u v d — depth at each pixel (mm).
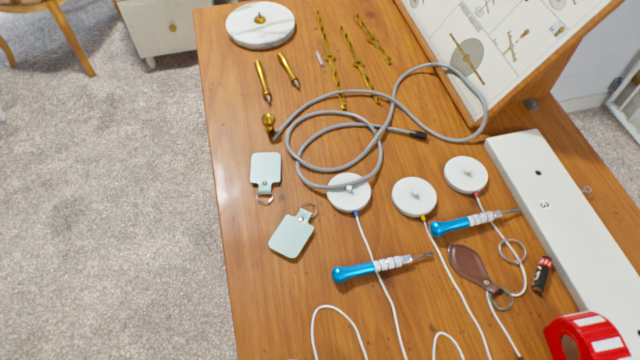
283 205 606
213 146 666
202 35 820
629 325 494
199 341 1324
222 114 704
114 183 1656
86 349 1308
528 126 691
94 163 1710
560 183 607
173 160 1720
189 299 1399
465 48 715
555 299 530
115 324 1351
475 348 497
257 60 779
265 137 676
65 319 1359
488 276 544
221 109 710
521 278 545
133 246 1505
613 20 1468
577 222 571
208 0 1766
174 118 1848
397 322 514
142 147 1757
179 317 1365
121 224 1554
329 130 685
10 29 2200
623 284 522
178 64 2044
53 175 1676
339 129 686
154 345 1316
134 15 1737
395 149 663
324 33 798
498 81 654
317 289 537
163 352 1305
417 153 659
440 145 668
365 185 612
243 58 782
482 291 536
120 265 1464
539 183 607
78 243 1510
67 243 1510
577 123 1840
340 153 659
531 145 646
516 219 594
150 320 1359
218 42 808
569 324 446
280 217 595
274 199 611
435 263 557
